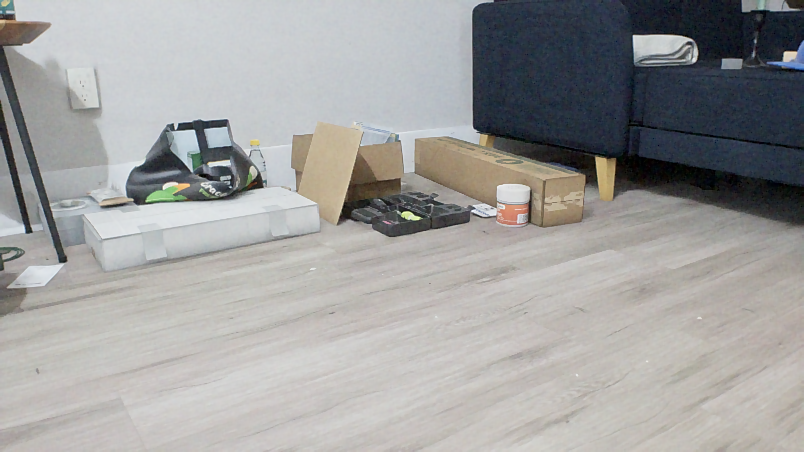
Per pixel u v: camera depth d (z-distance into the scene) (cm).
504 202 184.8
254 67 215.6
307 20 223.4
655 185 238.6
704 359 109.3
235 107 214.7
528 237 176.6
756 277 146.7
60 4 177.2
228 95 212.3
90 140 189.8
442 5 257.3
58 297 136.1
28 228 180.3
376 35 241.8
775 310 128.8
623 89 203.3
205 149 192.3
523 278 146.5
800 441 86.8
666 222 190.7
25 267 154.1
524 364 107.9
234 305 132.0
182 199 180.8
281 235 175.0
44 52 177.5
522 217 185.4
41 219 182.0
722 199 217.8
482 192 213.0
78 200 182.5
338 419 92.4
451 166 230.5
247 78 214.9
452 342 115.8
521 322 123.9
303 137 216.5
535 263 156.3
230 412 94.1
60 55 180.0
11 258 159.6
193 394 98.9
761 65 202.8
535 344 114.9
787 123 170.3
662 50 226.5
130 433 89.1
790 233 179.7
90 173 189.7
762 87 174.8
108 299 135.1
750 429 89.6
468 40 269.7
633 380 102.7
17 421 91.7
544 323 123.4
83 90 183.0
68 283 143.9
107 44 186.7
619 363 108.1
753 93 176.9
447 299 134.9
